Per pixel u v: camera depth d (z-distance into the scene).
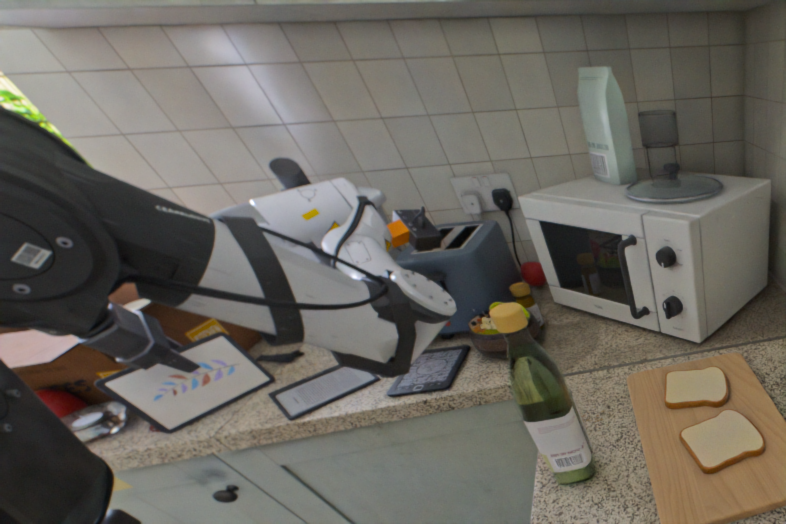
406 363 0.531
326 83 0.872
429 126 0.959
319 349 0.924
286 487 0.839
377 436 0.817
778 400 0.732
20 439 0.330
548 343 0.909
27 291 0.264
